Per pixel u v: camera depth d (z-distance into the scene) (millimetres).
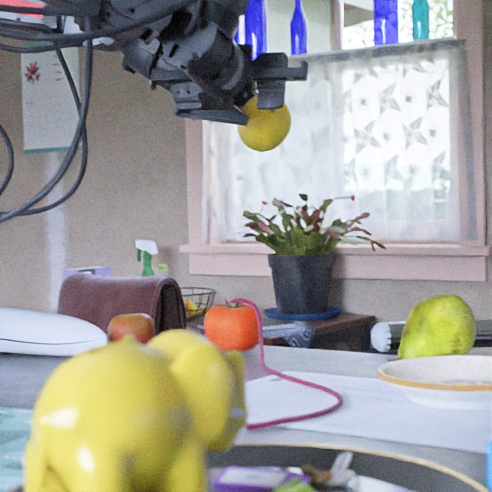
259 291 3216
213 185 3326
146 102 3438
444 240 2810
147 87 3431
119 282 2588
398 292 2932
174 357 498
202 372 489
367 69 2911
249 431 749
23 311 1155
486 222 2763
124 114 3499
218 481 584
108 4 919
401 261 2904
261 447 644
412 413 793
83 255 3656
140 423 458
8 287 3900
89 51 914
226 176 3256
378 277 2951
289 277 2872
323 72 2995
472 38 2735
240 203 3352
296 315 2844
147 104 3436
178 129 3365
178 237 3394
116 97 3515
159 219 3438
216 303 3319
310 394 882
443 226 2912
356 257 2989
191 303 2960
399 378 812
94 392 454
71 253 3691
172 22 958
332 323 2783
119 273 3560
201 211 3309
